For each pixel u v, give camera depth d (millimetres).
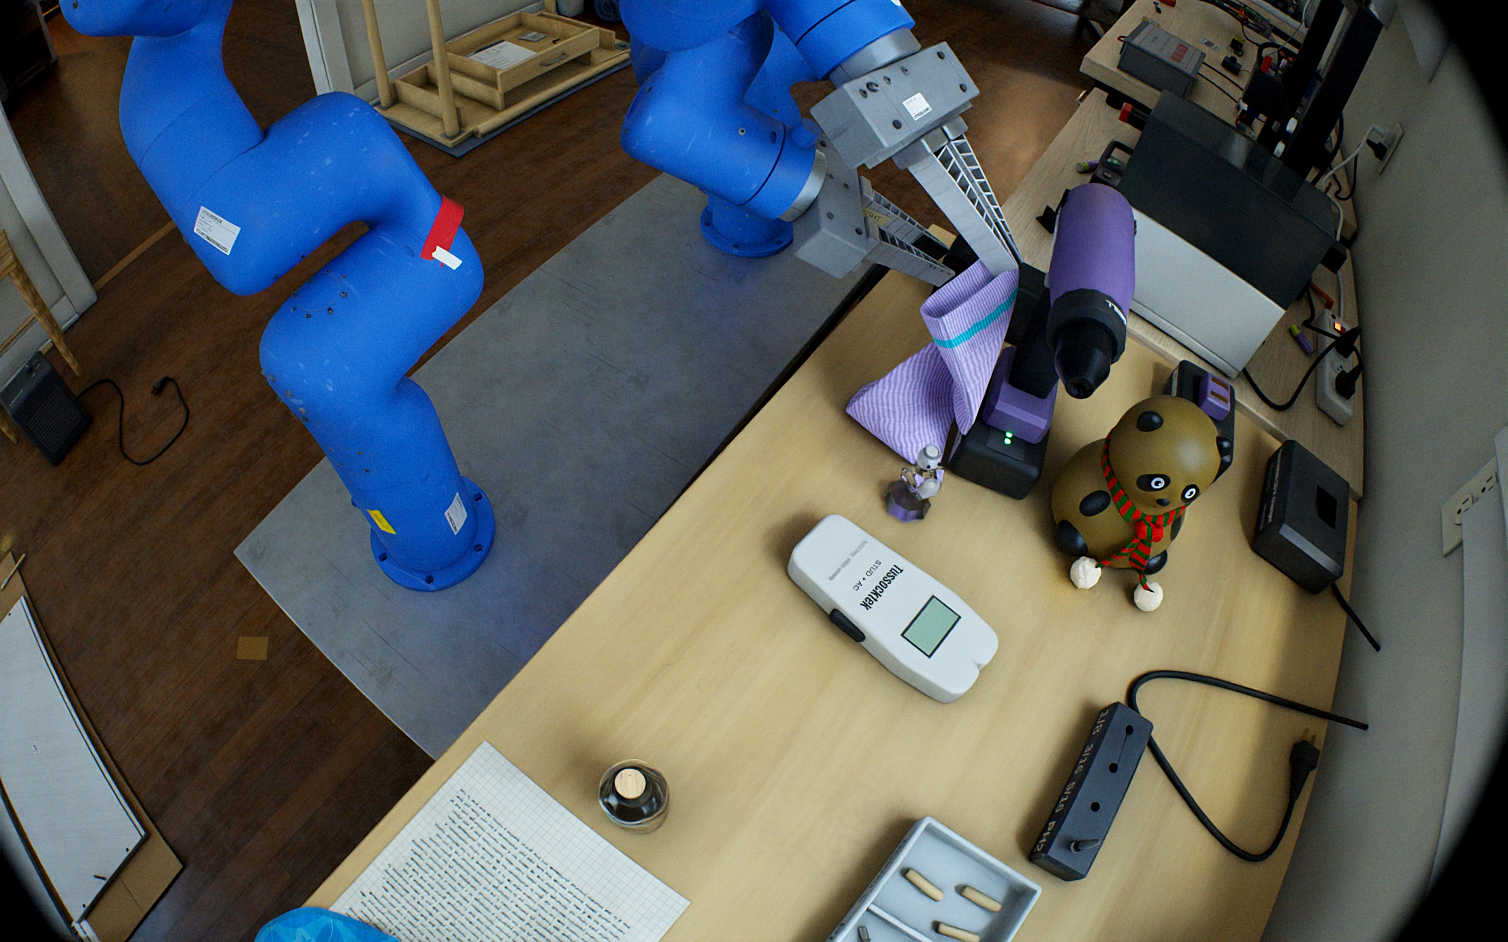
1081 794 414
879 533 551
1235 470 613
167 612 1172
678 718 461
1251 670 492
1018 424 541
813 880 403
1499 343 445
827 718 467
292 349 395
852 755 453
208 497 1334
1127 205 452
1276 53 1553
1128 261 413
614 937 373
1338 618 521
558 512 692
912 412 561
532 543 671
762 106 748
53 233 1397
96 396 1454
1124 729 441
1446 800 280
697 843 414
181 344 1572
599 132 2153
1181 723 467
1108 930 377
